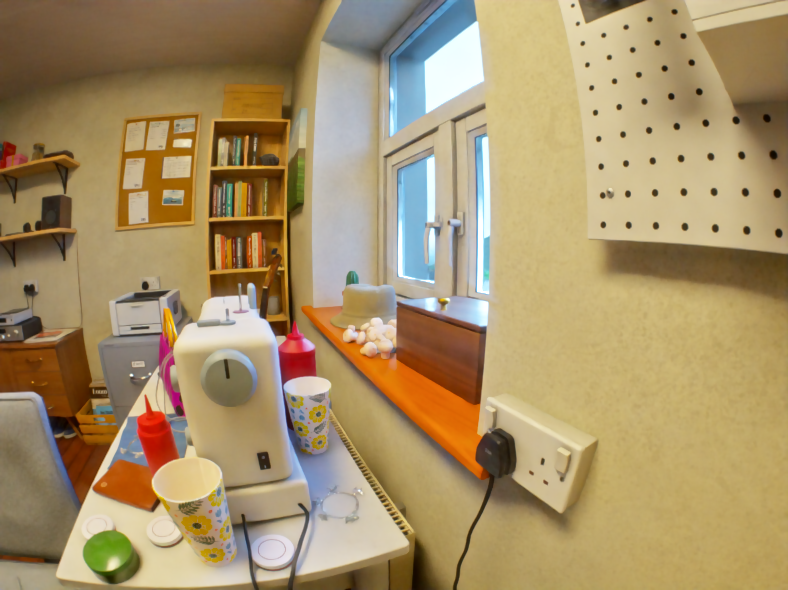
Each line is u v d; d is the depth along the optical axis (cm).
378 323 95.6
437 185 107.1
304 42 167.9
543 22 26.7
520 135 34.0
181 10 109.9
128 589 20.7
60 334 137.9
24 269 134.9
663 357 21.1
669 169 17.7
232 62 181.8
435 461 56.3
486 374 43.2
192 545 27.6
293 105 194.8
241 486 38.1
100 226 162.8
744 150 11.7
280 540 34.9
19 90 100.3
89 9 75.1
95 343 169.3
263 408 37.9
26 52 73.4
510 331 38.8
